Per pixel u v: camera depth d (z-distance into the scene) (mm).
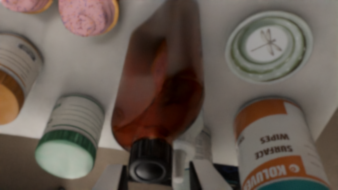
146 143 253
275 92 471
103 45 438
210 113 501
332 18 400
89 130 452
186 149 355
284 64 428
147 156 245
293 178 372
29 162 1860
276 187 369
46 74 472
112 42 435
